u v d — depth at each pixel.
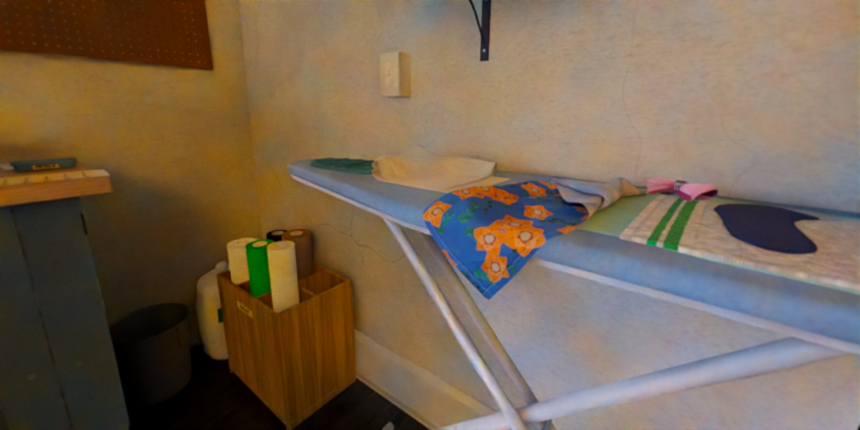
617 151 0.664
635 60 0.620
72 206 0.764
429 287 0.639
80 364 0.817
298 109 1.302
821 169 0.504
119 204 1.234
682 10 0.568
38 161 0.902
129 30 1.170
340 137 1.176
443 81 0.882
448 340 1.030
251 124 1.552
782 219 0.378
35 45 1.011
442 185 0.556
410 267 1.075
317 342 1.131
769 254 0.289
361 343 1.279
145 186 1.285
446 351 1.043
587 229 0.359
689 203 0.458
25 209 0.711
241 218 1.590
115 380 0.875
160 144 1.302
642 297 0.681
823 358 0.352
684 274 0.267
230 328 1.253
